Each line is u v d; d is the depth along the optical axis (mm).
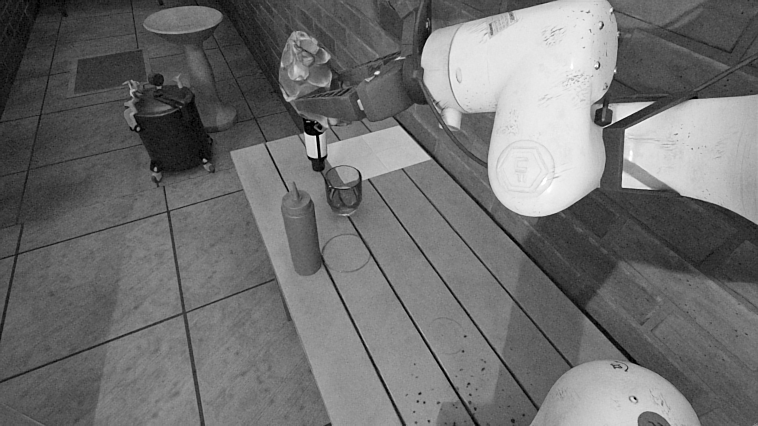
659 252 522
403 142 1013
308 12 1545
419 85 322
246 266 1629
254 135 2320
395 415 541
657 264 530
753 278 433
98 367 1317
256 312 1477
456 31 310
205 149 2033
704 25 403
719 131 264
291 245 653
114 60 3000
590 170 258
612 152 272
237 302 1506
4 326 1415
